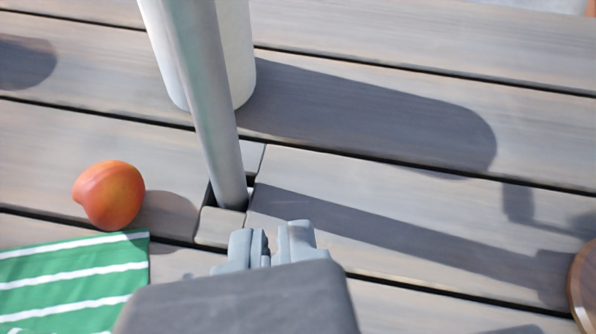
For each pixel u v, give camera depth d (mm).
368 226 580
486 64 702
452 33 732
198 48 378
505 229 578
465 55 711
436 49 716
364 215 587
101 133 643
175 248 566
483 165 621
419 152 630
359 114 659
